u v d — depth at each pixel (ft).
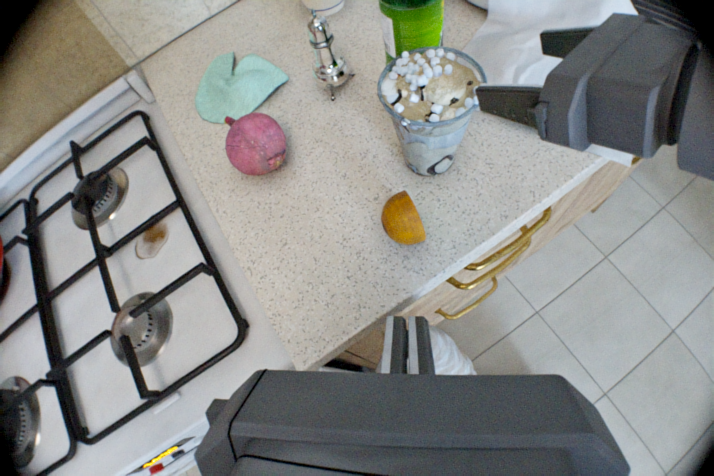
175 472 1.710
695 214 3.870
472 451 0.256
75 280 1.546
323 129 1.482
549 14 1.403
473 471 0.240
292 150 1.470
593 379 3.487
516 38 1.345
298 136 1.492
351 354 2.163
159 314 1.439
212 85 1.596
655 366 3.396
